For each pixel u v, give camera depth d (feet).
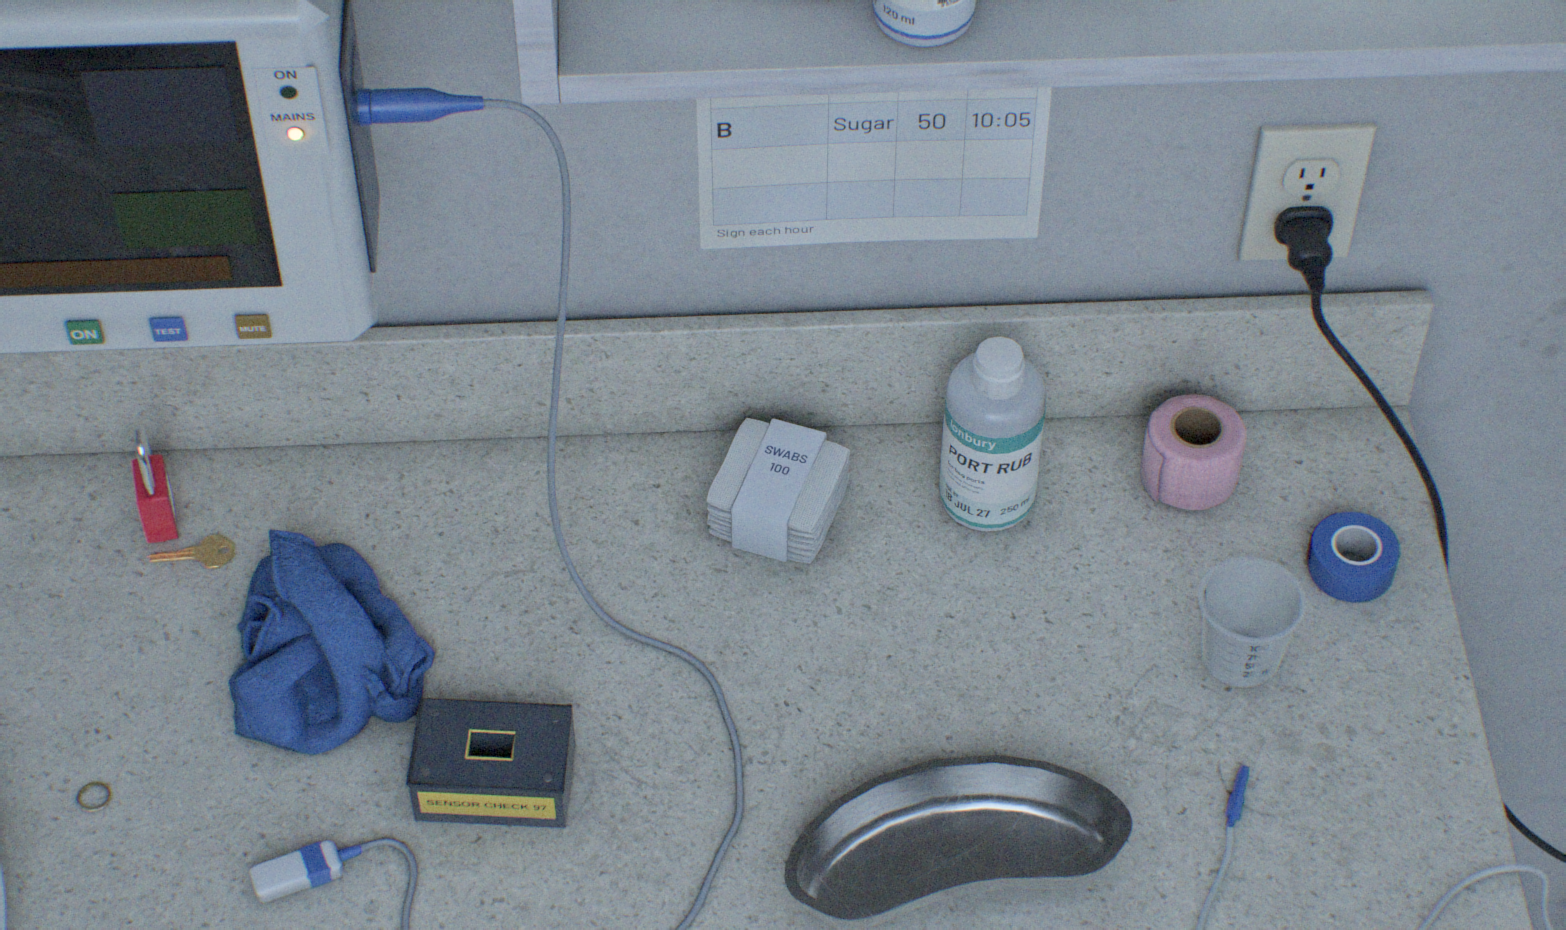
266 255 5.049
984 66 4.488
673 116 5.705
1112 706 5.885
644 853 5.667
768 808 5.732
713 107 5.680
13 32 4.656
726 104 5.676
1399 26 4.533
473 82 5.611
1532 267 6.163
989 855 5.661
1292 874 5.638
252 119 4.806
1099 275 6.118
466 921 5.572
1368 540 6.076
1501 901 5.600
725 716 5.853
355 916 5.579
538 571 6.099
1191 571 6.099
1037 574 6.094
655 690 5.909
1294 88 5.727
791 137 5.754
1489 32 4.524
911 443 6.318
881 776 5.639
